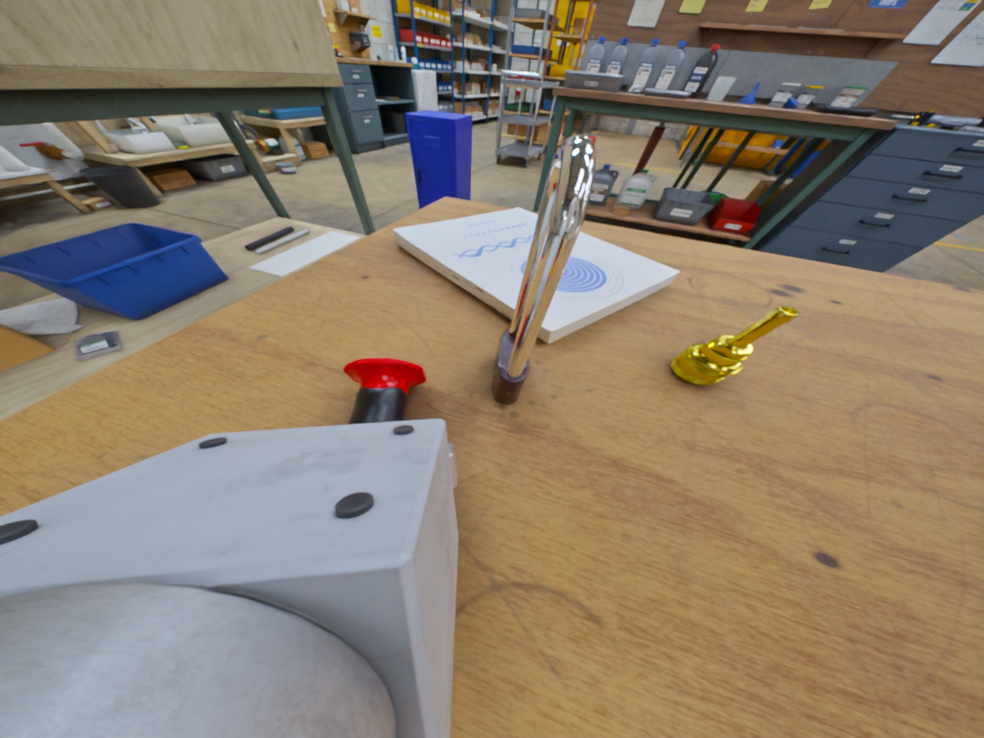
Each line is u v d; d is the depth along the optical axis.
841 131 1.362
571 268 0.261
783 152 3.946
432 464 0.065
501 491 0.137
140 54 0.614
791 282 0.308
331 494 0.053
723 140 4.327
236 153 2.768
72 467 0.132
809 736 0.090
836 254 1.788
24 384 0.765
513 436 0.158
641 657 0.100
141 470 0.067
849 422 0.180
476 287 0.234
